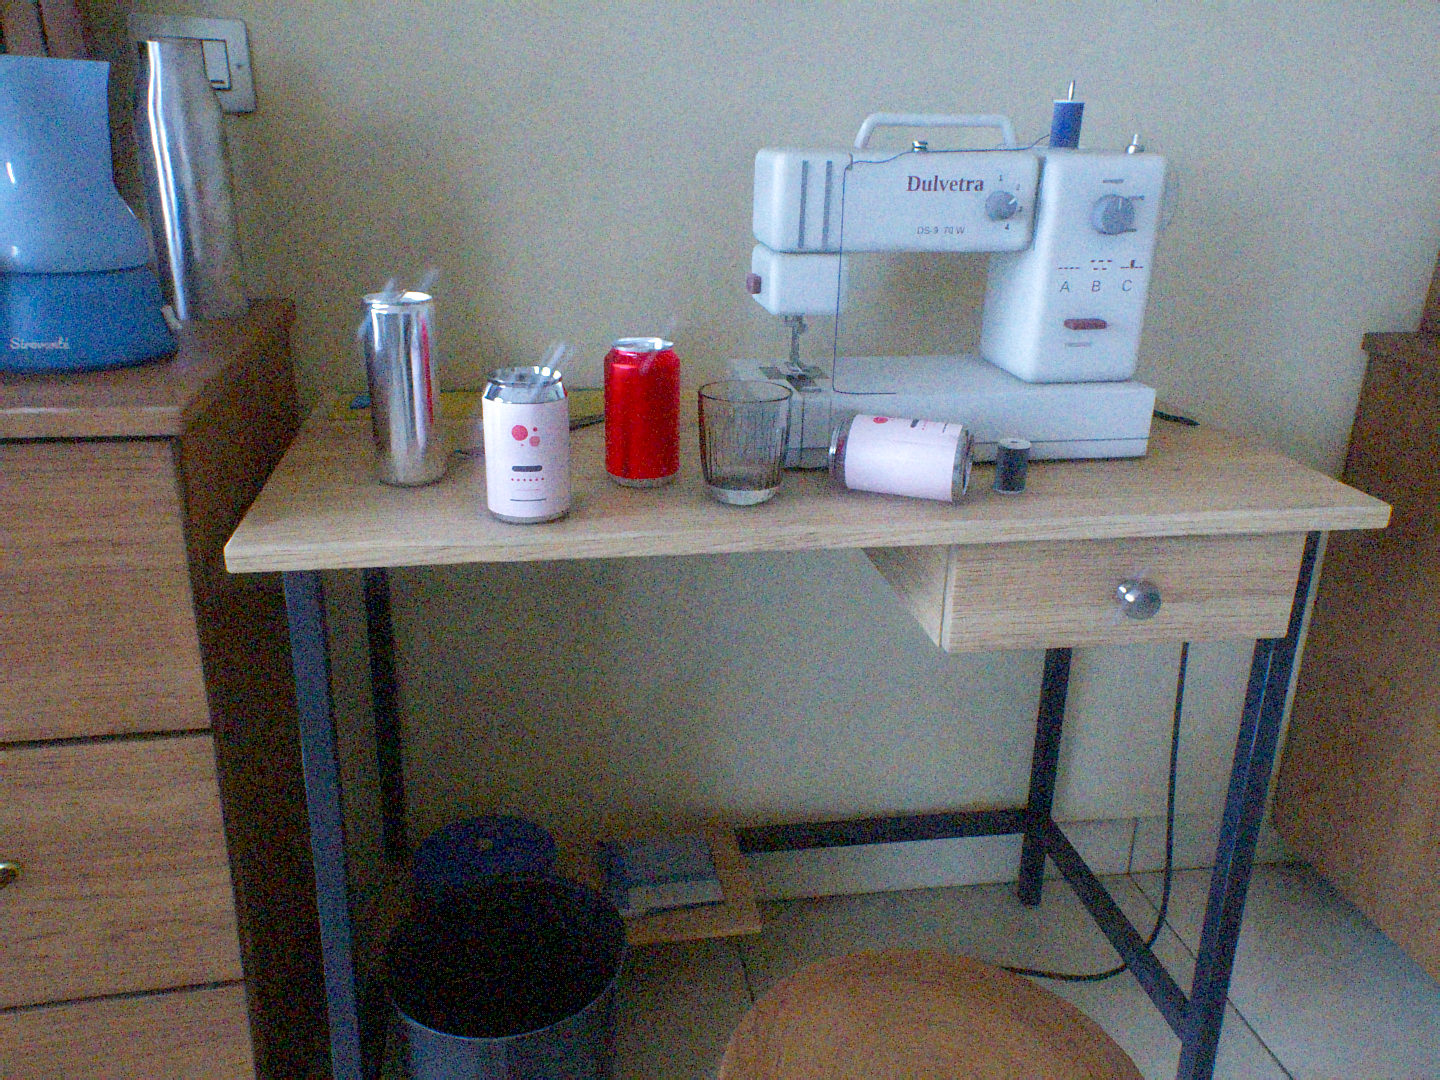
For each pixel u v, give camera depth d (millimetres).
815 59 1294
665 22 1256
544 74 1254
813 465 1074
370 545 883
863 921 1638
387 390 971
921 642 1571
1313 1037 1469
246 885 1034
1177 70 1363
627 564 1462
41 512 872
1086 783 1695
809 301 1055
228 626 995
